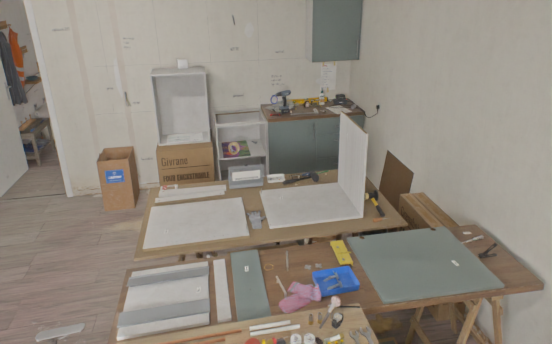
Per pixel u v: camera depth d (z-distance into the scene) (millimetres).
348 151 3268
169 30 4865
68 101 4919
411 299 2286
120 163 4782
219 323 2154
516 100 2607
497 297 2380
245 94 5275
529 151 2534
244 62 5142
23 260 4121
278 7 5008
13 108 5758
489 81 2831
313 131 4903
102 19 4705
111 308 3492
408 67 3898
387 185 4416
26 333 3285
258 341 1882
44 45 4688
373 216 3122
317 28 4827
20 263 4080
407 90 3945
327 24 4834
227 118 5284
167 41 4900
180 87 4957
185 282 2420
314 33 4839
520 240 2661
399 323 3283
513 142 2654
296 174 3809
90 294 3653
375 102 4698
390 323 3281
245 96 5283
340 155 3476
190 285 2396
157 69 4798
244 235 2881
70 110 4955
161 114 5019
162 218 3109
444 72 3333
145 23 4796
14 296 3665
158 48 4906
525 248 2626
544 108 2407
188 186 3624
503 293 2378
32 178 5786
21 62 6170
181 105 5028
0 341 3226
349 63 5402
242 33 5026
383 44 4396
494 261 2592
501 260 2601
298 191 3462
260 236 2902
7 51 5805
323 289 2363
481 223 3017
